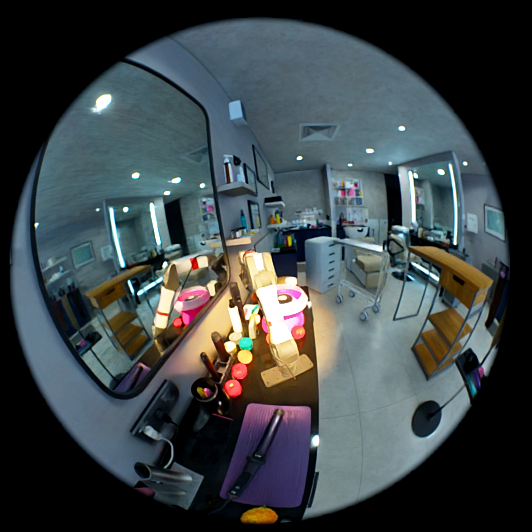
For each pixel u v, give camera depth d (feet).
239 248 3.461
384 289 7.125
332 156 8.296
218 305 2.389
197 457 0.615
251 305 3.299
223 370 1.765
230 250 2.973
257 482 0.392
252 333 2.285
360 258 7.894
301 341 2.127
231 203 3.075
